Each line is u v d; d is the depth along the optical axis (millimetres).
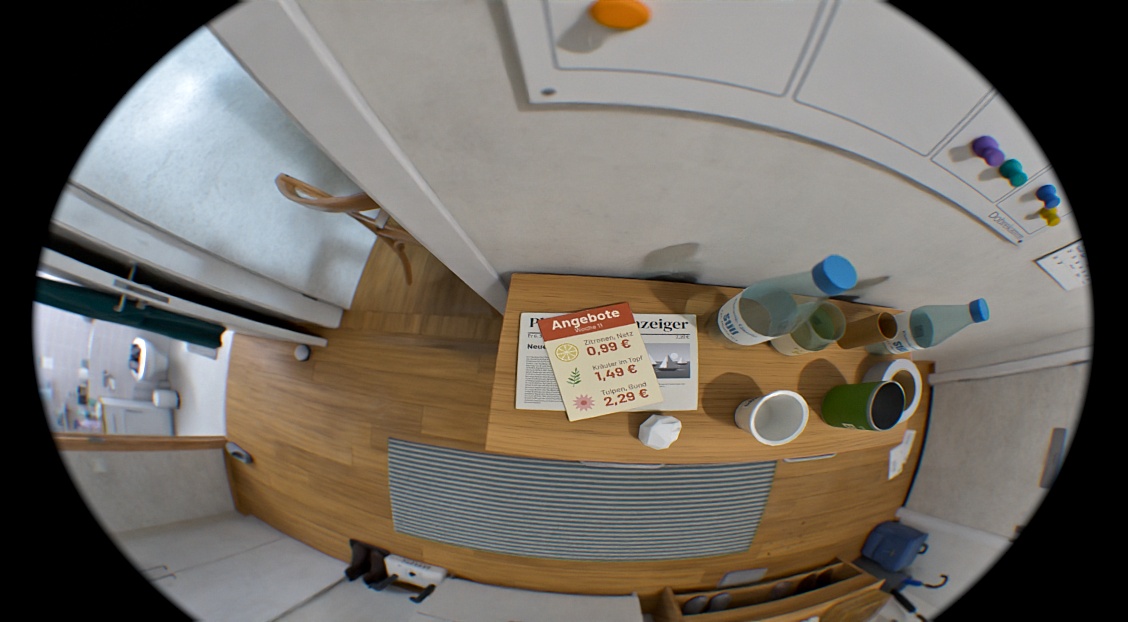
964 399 756
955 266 214
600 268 441
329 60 80
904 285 319
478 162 220
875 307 393
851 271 180
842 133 114
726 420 376
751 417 309
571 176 236
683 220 288
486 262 432
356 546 1041
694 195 242
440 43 91
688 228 302
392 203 266
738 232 293
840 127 109
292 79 84
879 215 193
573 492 1132
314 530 1104
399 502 1148
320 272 1148
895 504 904
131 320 442
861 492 980
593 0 58
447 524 1114
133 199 233
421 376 1291
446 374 1286
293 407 1292
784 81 90
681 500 1089
